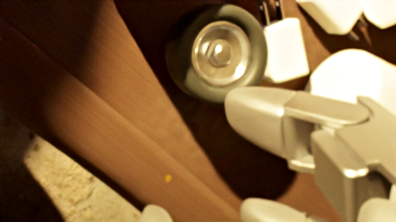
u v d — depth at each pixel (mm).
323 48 313
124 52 275
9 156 1085
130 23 276
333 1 291
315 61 311
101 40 271
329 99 154
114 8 274
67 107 259
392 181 114
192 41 239
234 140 294
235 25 251
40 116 257
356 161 125
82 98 262
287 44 281
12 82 252
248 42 253
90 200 1135
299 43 284
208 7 244
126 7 276
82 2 269
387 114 139
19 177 1090
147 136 278
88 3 270
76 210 1125
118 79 274
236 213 287
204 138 288
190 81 238
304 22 310
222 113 292
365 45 323
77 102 261
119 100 273
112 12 273
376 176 121
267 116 161
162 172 274
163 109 281
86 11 269
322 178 139
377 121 137
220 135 291
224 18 245
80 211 1128
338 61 288
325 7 290
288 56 281
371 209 102
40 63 256
